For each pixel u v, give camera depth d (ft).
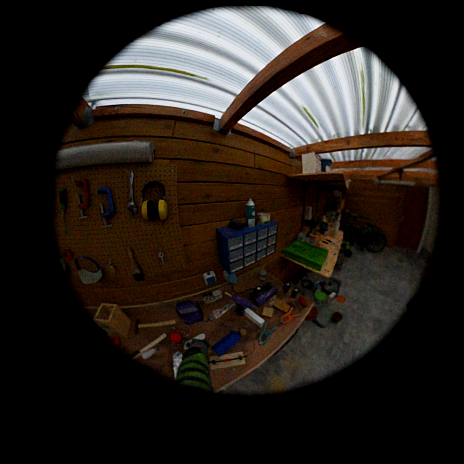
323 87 0.804
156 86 0.719
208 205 1.965
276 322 1.301
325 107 1.290
